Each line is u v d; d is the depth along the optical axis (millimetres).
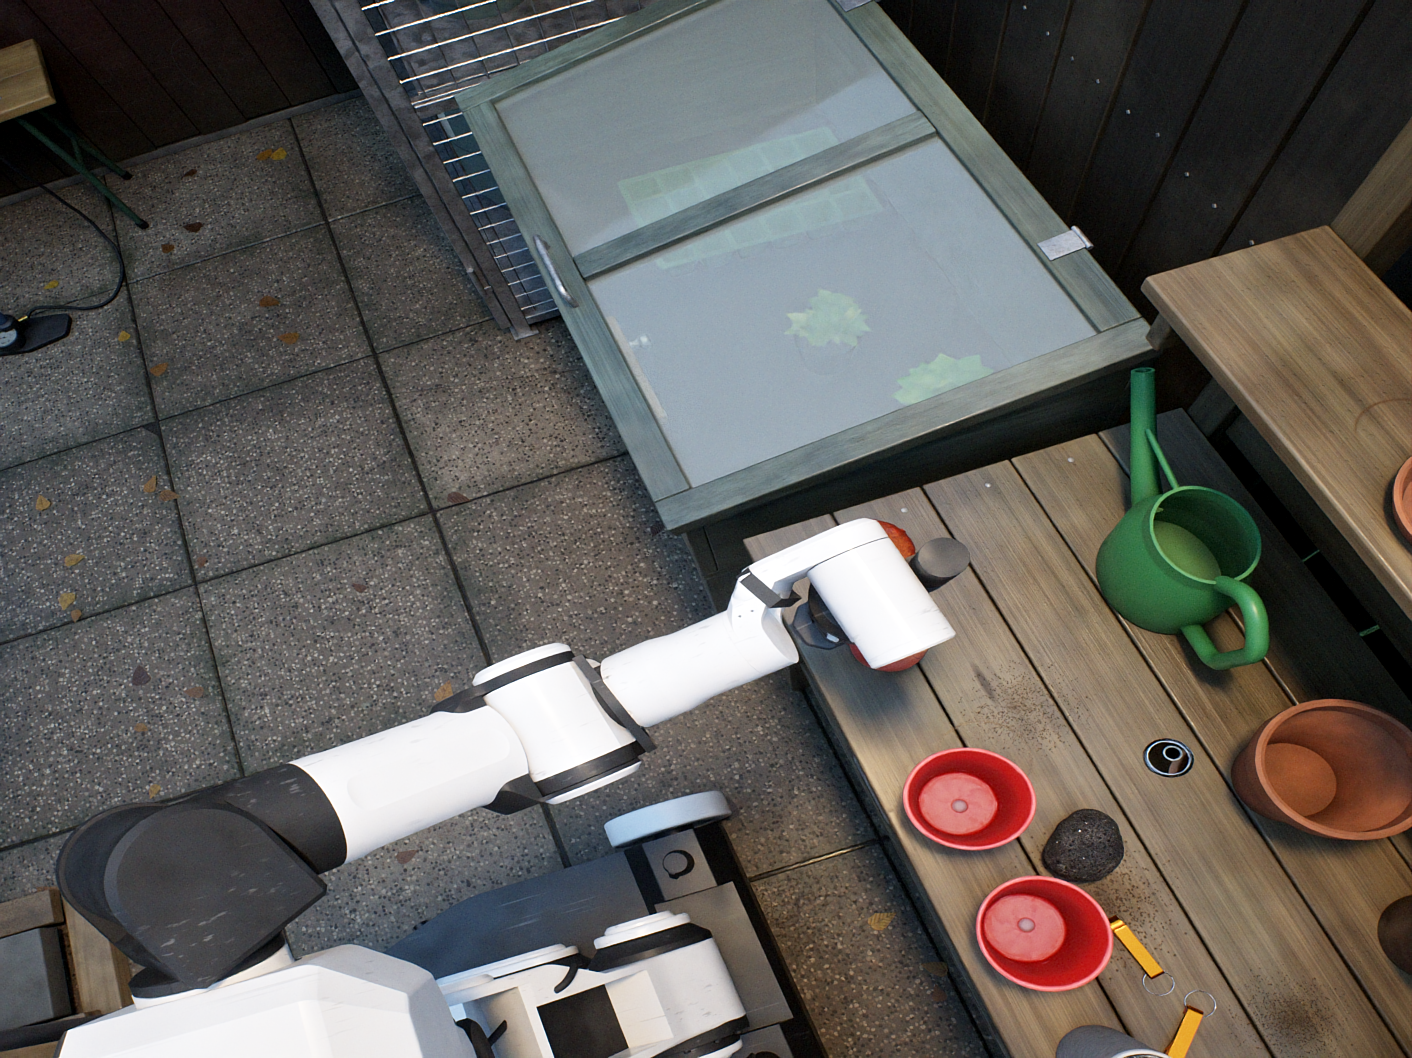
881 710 1045
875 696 1052
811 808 1794
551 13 1655
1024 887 916
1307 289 788
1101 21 1152
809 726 1854
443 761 723
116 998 1746
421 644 2005
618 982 1102
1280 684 1012
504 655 1977
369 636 2025
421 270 2398
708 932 1194
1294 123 961
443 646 1998
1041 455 1142
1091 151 1301
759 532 1263
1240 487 1100
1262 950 914
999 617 1071
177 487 2224
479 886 1801
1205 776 982
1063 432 1239
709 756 1852
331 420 2250
